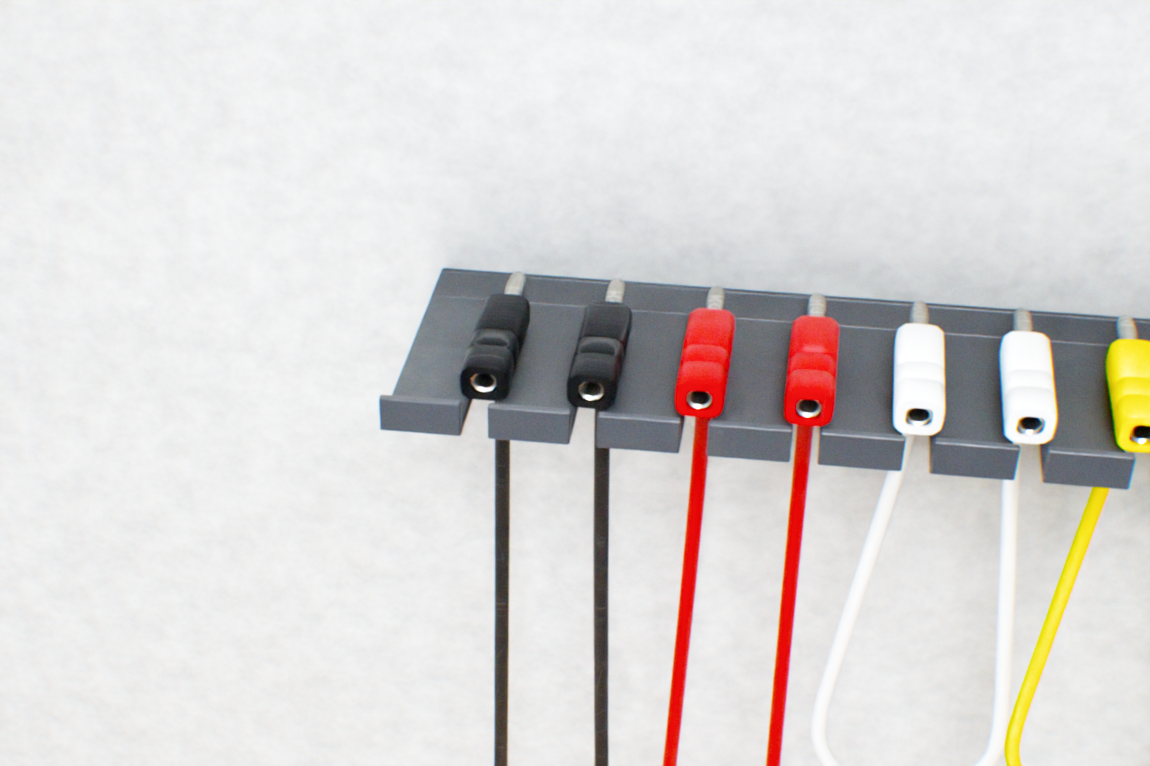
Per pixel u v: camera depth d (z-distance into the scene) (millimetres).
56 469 548
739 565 538
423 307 502
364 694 584
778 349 464
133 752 610
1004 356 448
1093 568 525
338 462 534
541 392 448
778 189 471
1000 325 474
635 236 483
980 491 515
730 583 542
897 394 434
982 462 423
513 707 579
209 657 582
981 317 477
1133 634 536
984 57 445
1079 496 512
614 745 583
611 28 452
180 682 590
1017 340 450
